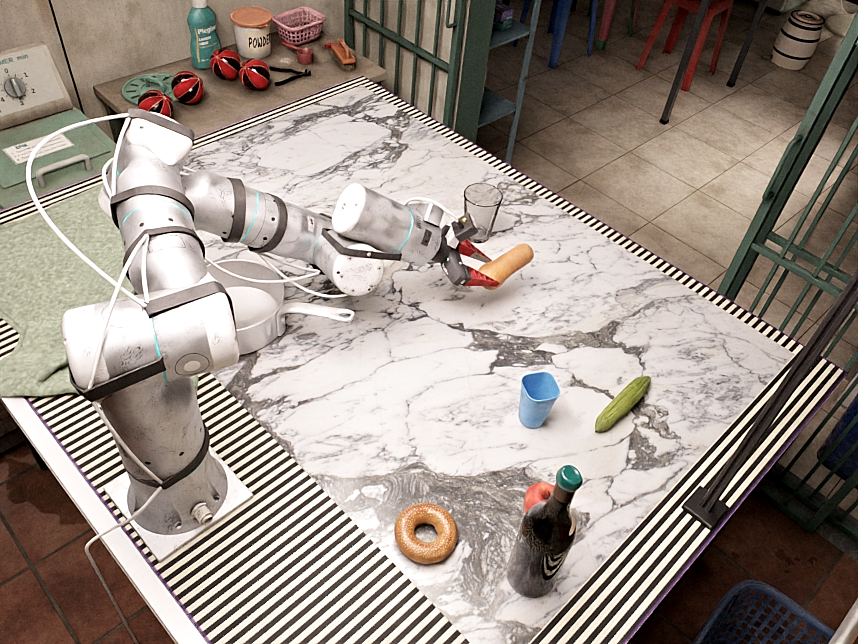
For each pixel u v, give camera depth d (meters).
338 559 1.171
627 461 1.347
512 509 1.258
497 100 3.005
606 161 3.599
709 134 3.860
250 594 1.121
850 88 4.367
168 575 1.130
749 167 3.670
